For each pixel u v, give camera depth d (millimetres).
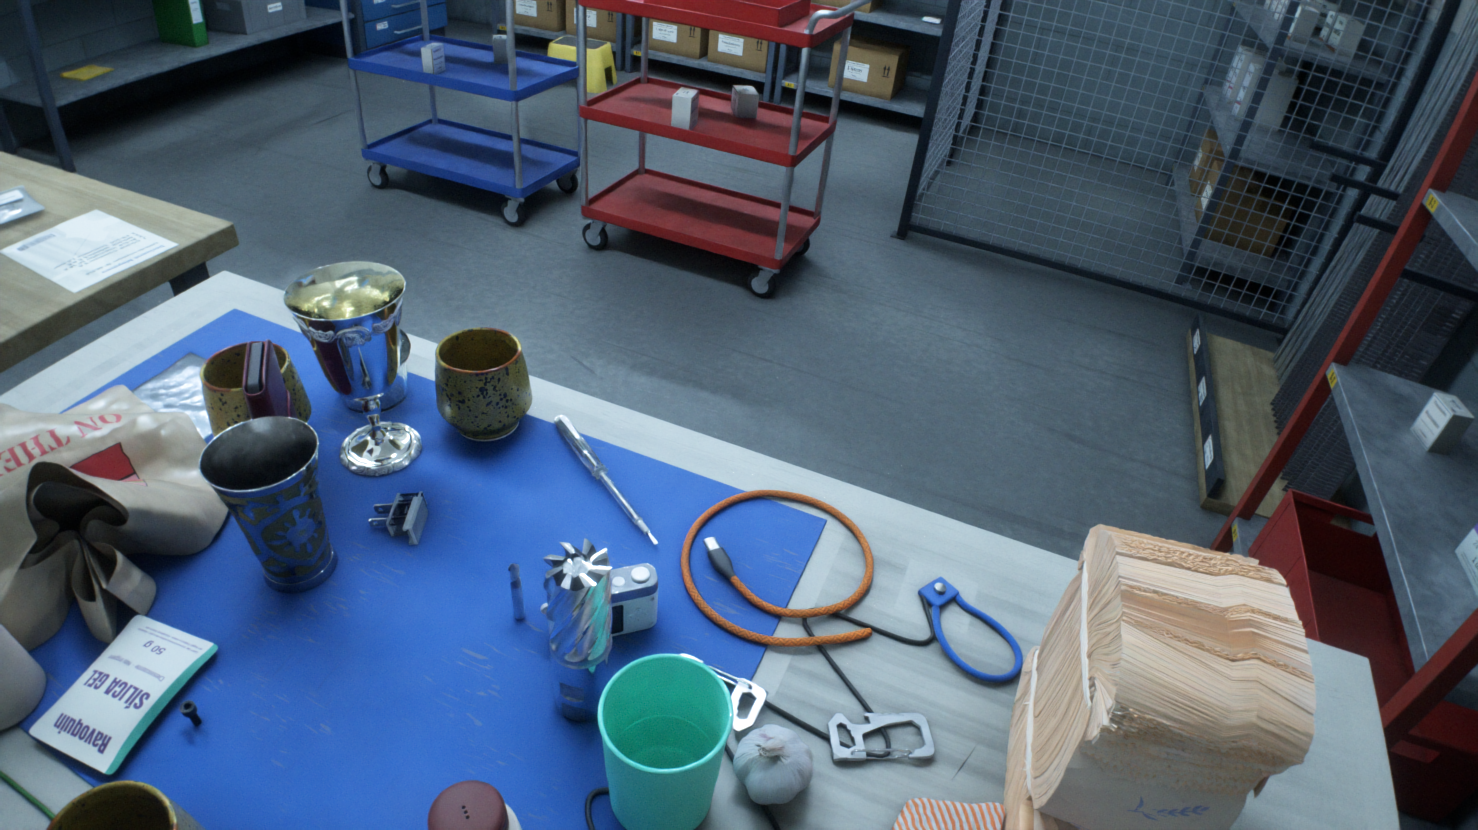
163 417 685
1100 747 401
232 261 2618
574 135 3818
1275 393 2561
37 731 470
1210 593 422
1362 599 1703
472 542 659
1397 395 1536
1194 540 2021
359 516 667
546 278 2721
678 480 743
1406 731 1021
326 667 552
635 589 576
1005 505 2055
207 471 536
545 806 495
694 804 460
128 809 401
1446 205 1294
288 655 556
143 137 3419
